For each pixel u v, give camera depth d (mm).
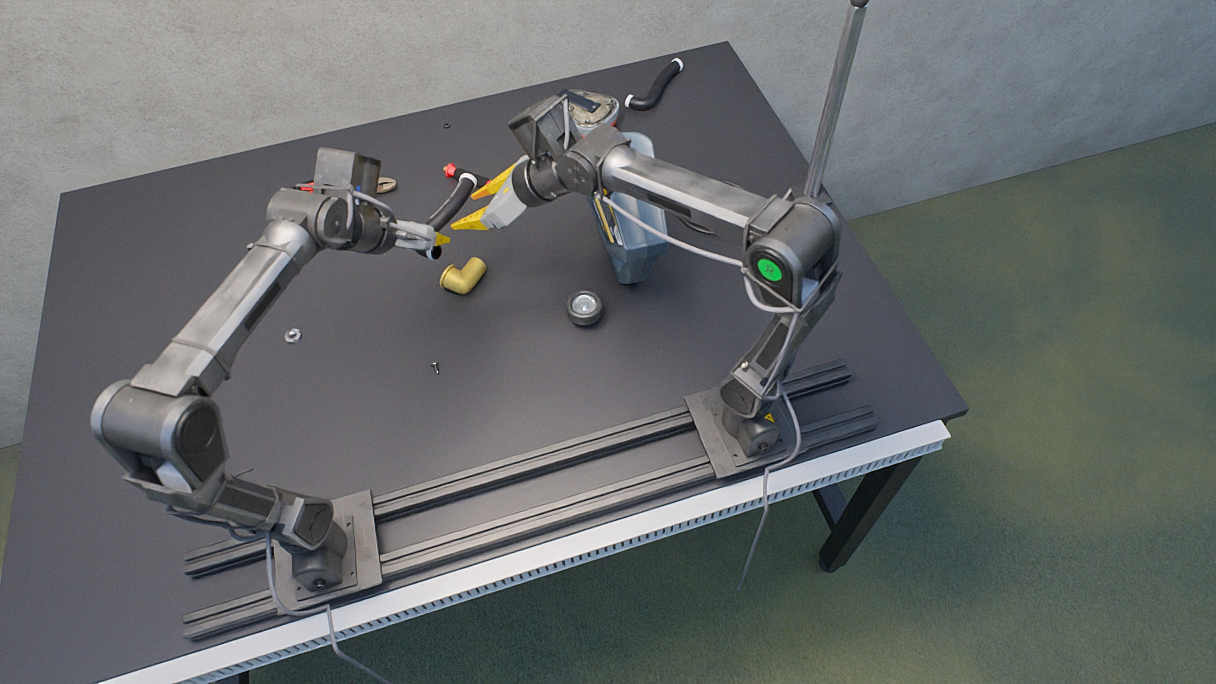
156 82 1436
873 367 1194
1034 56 2117
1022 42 2058
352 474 1127
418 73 1586
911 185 2435
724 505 1080
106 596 1039
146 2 1318
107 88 1417
